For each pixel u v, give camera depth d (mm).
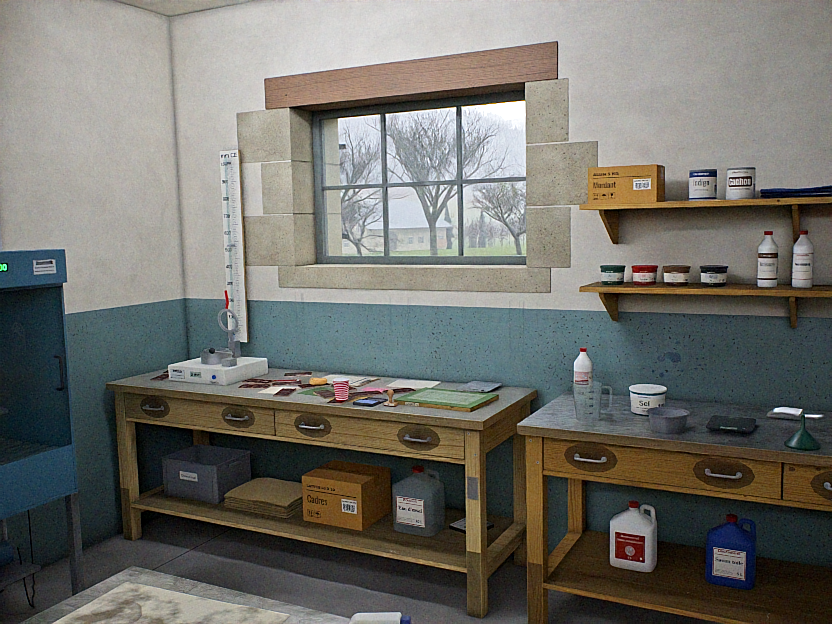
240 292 4776
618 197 3483
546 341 3973
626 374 3808
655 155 3639
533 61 3843
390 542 3851
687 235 3613
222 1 4539
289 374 4496
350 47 4301
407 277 4288
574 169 3813
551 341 3961
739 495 2982
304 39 4428
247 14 4585
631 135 3678
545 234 3914
